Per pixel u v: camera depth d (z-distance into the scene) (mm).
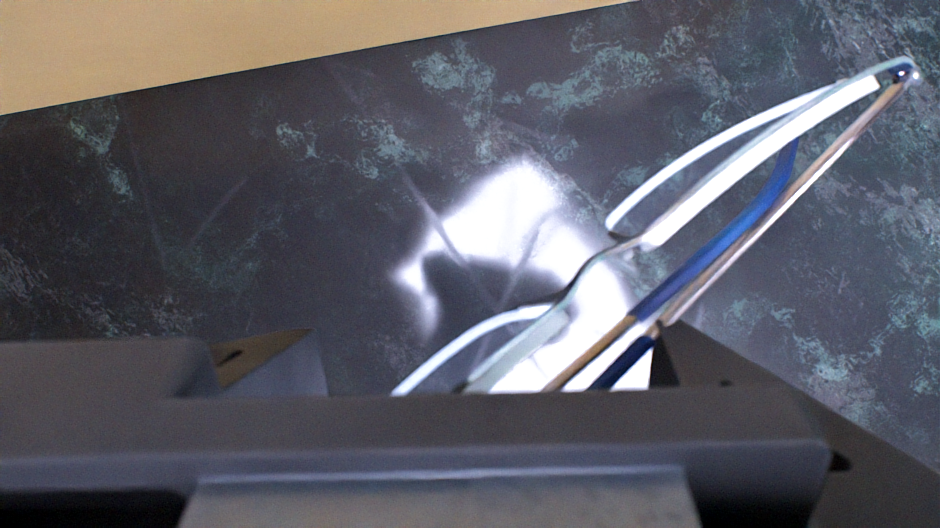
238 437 61
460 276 347
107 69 308
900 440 344
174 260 351
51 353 72
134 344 72
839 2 336
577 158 343
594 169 343
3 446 61
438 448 59
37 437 62
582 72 341
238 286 350
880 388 343
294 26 295
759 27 337
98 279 352
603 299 345
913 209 339
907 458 89
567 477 59
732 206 341
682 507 56
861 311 342
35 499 67
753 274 343
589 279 345
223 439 61
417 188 346
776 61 338
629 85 340
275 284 350
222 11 265
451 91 343
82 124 349
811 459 59
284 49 322
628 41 340
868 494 84
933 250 339
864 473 87
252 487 60
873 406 344
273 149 347
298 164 347
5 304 355
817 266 342
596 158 342
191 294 351
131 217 351
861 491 85
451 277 347
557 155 343
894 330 342
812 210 340
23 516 68
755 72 338
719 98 339
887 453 90
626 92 341
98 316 353
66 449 61
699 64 339
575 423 61
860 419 344
